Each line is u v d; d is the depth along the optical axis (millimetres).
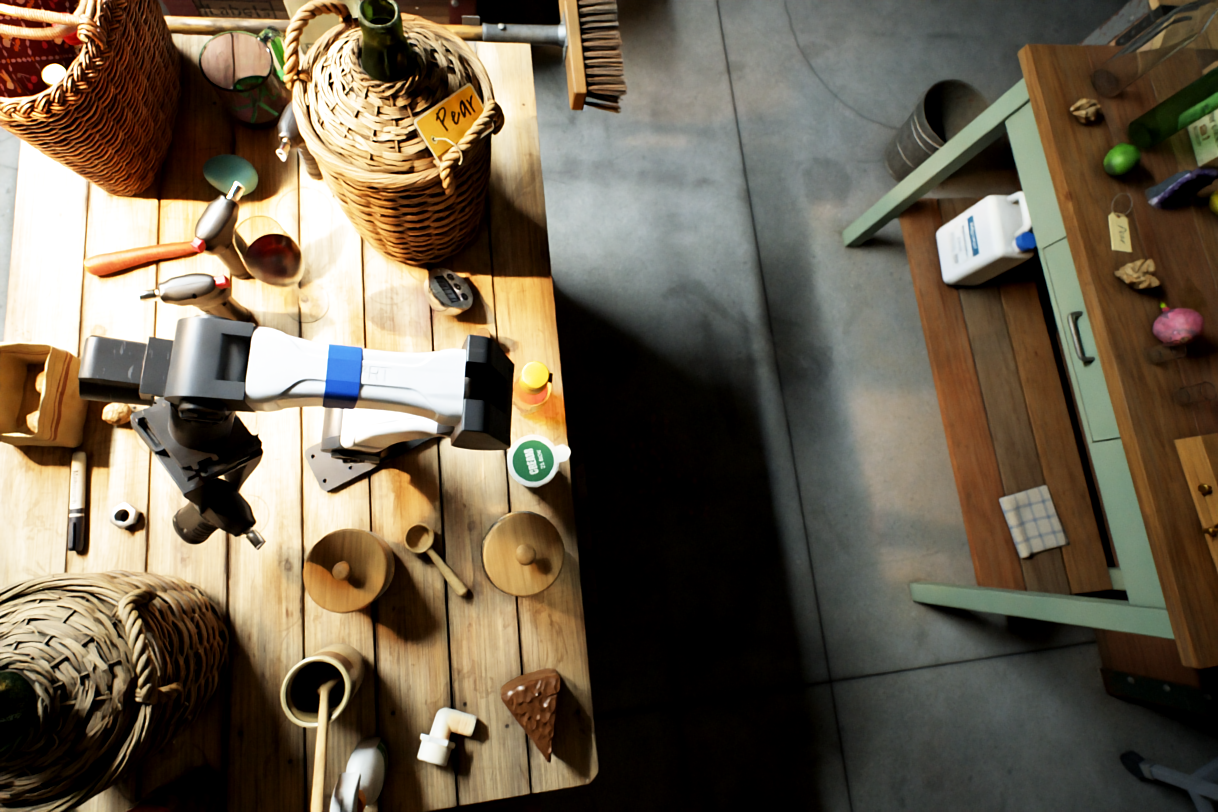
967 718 1848
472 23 1138
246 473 689
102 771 611
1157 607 1215
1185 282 1290
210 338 506
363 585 794
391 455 912
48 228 928
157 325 922
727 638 1797
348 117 715
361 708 854
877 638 1860
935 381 1826
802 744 1765
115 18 764
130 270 932
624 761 1689
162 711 673
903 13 2382
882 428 2006
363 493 913
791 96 2227
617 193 2047
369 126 716
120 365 522
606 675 1729
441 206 816
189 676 703
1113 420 1274
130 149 874
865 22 2346
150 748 660
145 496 871
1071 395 1984
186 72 1010
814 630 1838
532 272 1023
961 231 1802
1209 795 1656
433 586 900
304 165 1006
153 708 630
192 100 1002
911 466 1993
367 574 797
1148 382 1225
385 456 903
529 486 872
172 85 964
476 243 1020
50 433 810
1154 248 1297
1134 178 1329
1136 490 1198
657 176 2081
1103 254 1275
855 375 2032
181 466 616
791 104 2220
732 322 2009
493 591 911
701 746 1725
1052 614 1431
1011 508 1747
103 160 849
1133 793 1872
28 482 854
